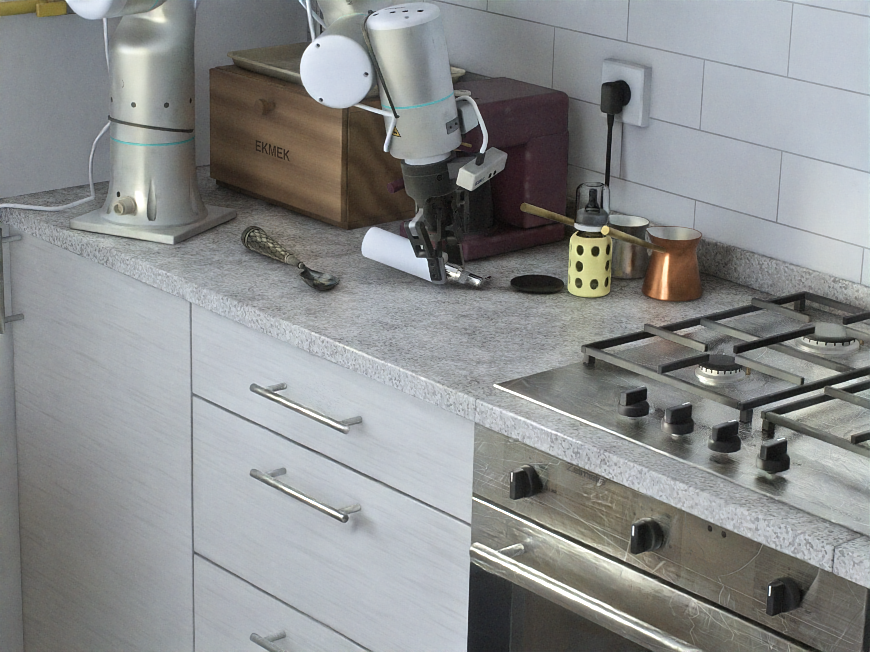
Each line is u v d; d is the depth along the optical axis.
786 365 2.727
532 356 2.748
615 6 3.163
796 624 2.297
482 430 2.632
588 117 3.247
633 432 2.488
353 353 2.760
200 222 3.259
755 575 2.329
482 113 3.086
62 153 3.473
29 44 3.385
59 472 3.453
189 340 3.099
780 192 2.989
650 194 3.178
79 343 3.334
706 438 2.476
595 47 3.209
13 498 3.574
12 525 3.586
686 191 3.122
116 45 3.181
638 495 2.445
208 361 3.071
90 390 3.334
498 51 3.371
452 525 2.719
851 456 2.434
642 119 3.144
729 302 2.988
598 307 2.951
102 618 3.433
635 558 2.467
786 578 2.290
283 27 3.694
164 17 3.168
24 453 3.530
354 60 2.896
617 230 2.853
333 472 2.891
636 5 3.131
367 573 2.873
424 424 2.725
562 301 2.973
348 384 2.830
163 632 3.298
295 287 3.004
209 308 2.990
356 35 2.915
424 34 2.870
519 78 3.346
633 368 2.637
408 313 2.905
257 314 2.905
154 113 3.188
